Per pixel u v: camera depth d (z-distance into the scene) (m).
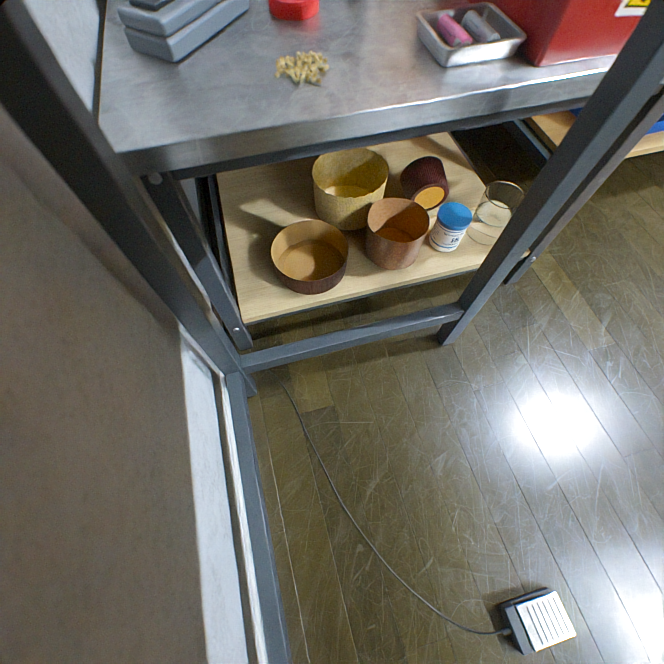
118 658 0.226
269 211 0.858
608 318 0.880
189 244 0.489
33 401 0.207
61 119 0.210
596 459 0.723
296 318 0.877
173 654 0.292
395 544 0.651
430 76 0.397
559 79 0.398
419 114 0.388
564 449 0.732
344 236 0.742
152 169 0.358
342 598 0.613
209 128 0.351
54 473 0.210
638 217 1.042
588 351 0.837
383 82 0.391
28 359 0.211
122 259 0.381
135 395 0.336
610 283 0.930
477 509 0.679
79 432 0.241
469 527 0.664
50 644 0.178
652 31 0.281
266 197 0.881
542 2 0.376
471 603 0.611
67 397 0.238
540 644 0.561
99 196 0.260
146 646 0.258
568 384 0.798
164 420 0.390
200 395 0.553
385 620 0.599
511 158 1.168
